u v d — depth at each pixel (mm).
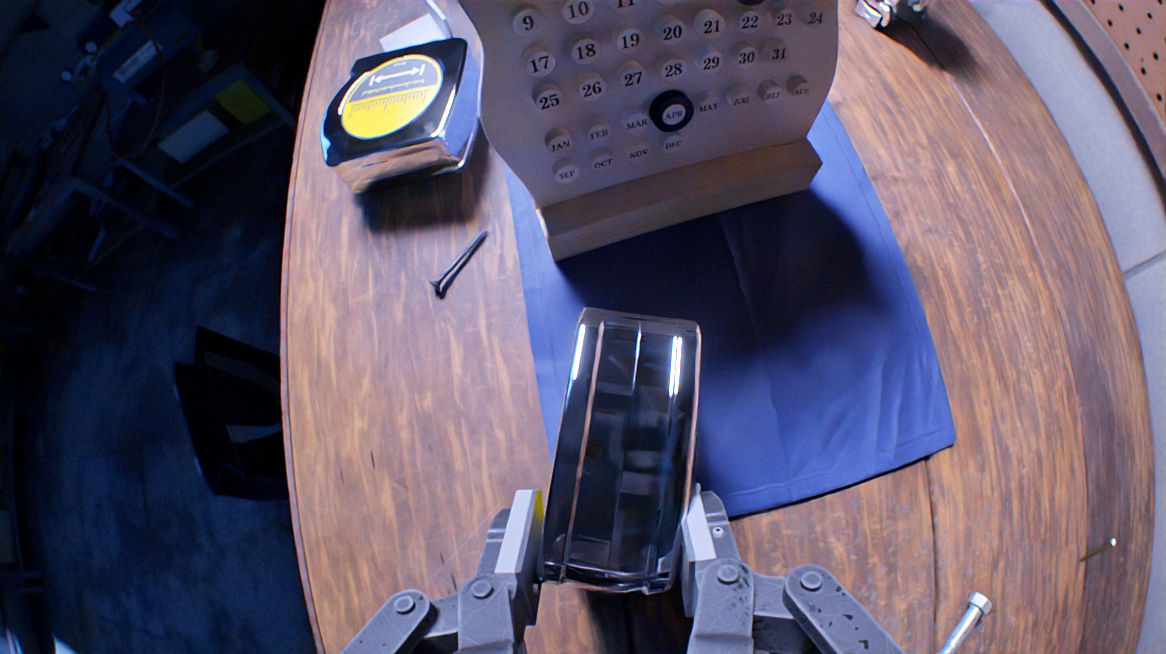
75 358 1568
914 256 198
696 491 120
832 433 189
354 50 294
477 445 218
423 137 202
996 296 183
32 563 1454
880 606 170
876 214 203
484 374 224
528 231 232
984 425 173
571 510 114
